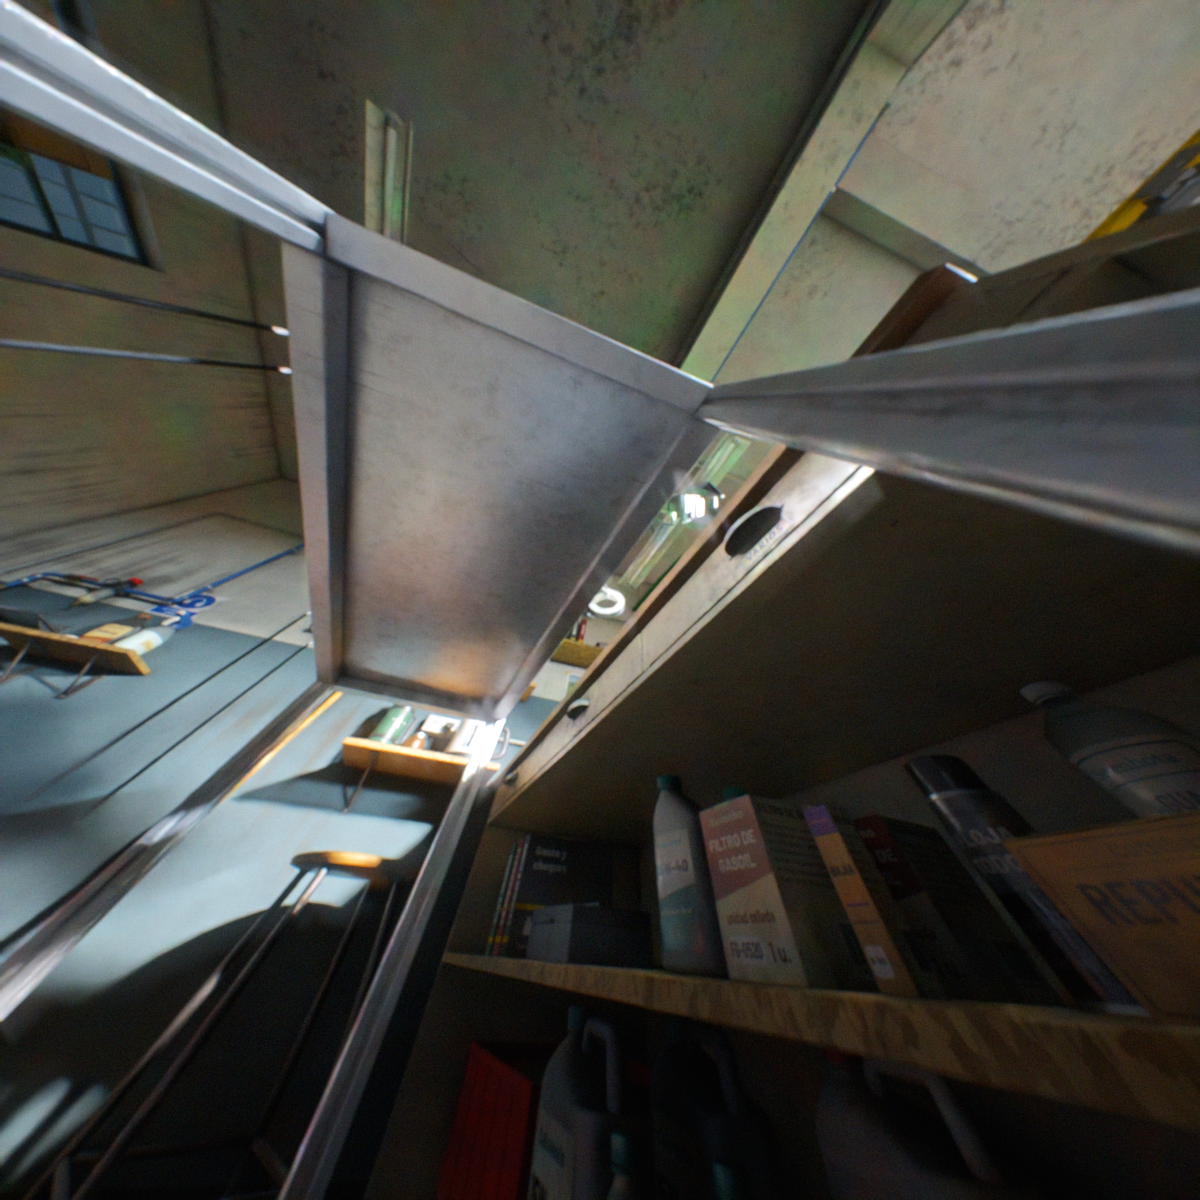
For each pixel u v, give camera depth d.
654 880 1.091
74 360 1.471
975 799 0.335
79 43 1.199
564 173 1.603
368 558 0.589
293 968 0.821
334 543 0.541
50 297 1.342
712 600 0.434
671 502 0.867
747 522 0.432
